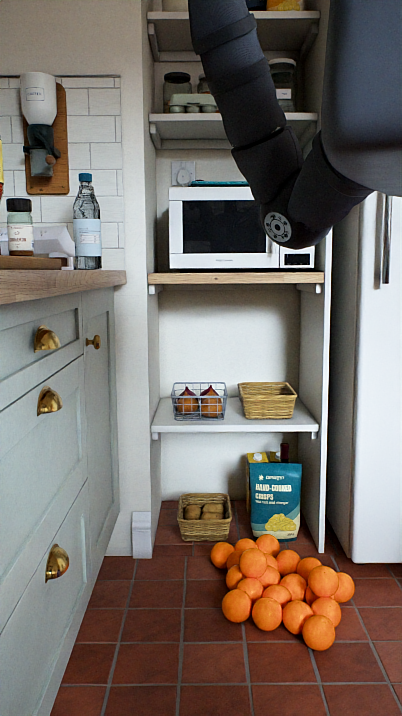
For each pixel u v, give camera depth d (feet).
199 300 7.656
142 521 6.395
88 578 4.651
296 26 6.453
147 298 6.155
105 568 6.227
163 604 5.554
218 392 7.834
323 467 6.386
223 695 4.357
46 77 5.428
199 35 2.205
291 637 5.044
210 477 8.005
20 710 3.006
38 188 5.845
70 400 4.181
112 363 5.953
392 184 1.120
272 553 6.277
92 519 4.834
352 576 6.039
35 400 3.215
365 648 4.894
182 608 5.493
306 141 6.963
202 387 7.823
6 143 5.832
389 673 4.583
